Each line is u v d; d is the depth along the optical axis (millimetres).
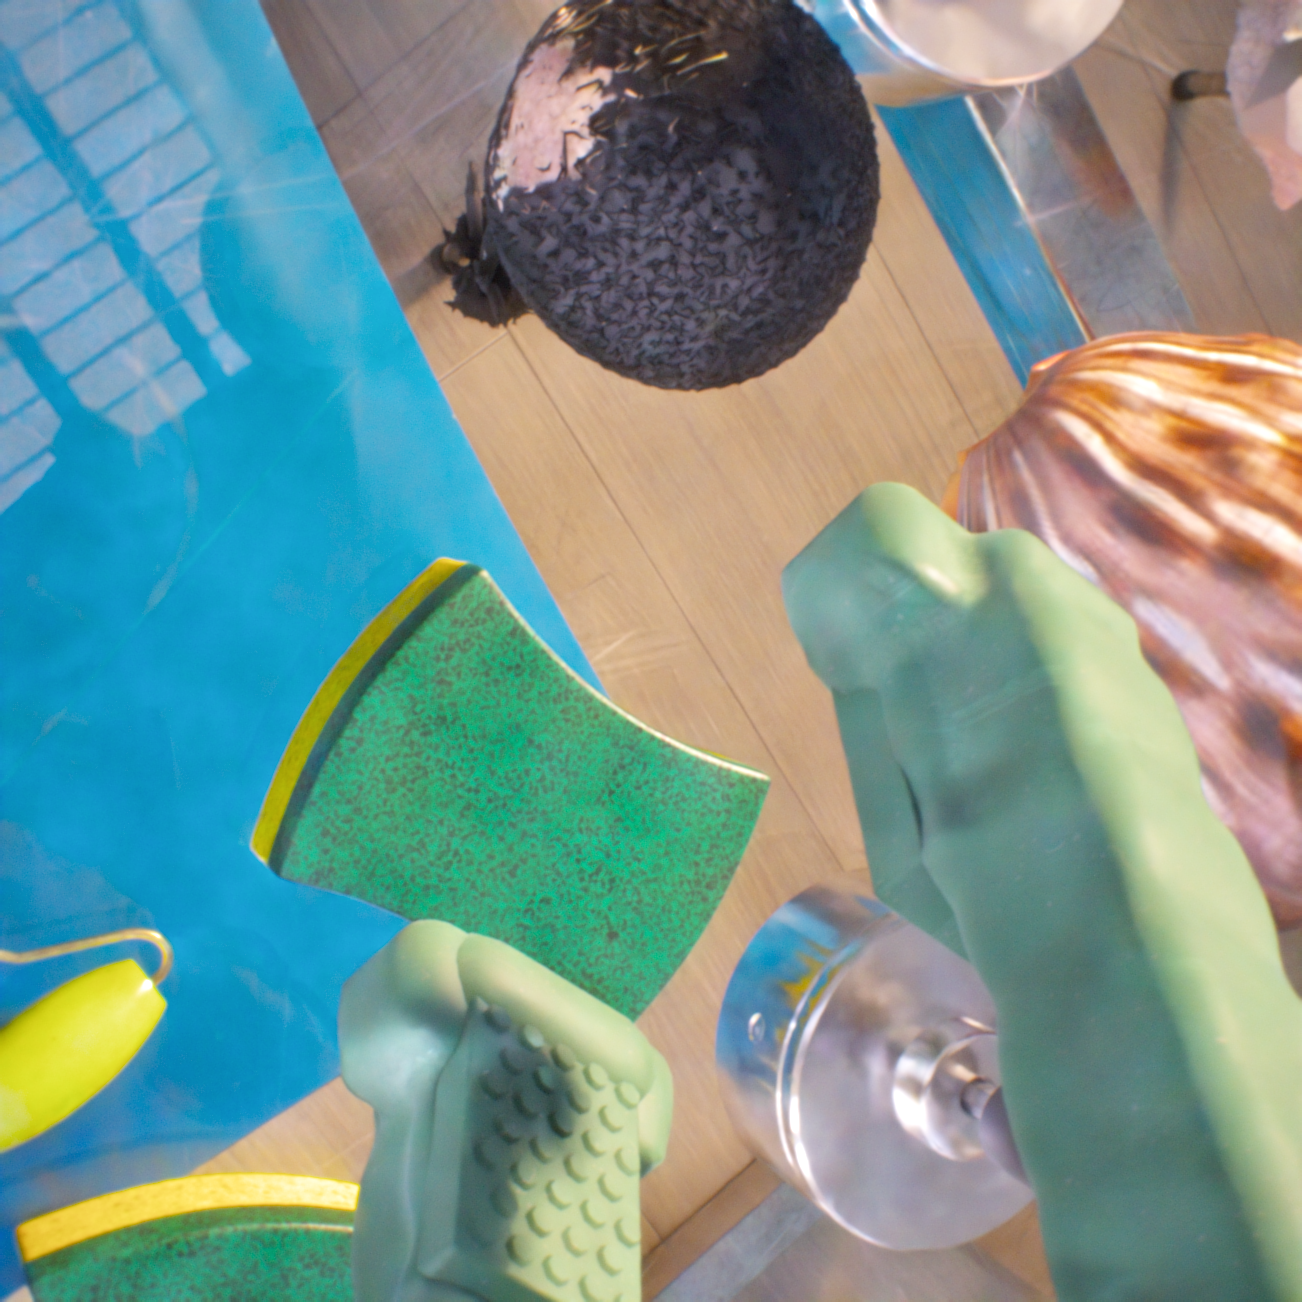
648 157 282
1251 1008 128
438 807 394
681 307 291
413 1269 179
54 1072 377
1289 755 391
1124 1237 118
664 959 418
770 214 280
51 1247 385
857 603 170
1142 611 405
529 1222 184
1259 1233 111
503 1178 186
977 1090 422
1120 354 417
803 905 452
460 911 398
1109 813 141
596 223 287
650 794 412
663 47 287
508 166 295
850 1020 424
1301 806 401
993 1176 443
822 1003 421
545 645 399
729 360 304
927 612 170
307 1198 407
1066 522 411
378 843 390
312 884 386
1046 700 155
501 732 397
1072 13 415
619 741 407
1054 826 144
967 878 149
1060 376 417
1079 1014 131
